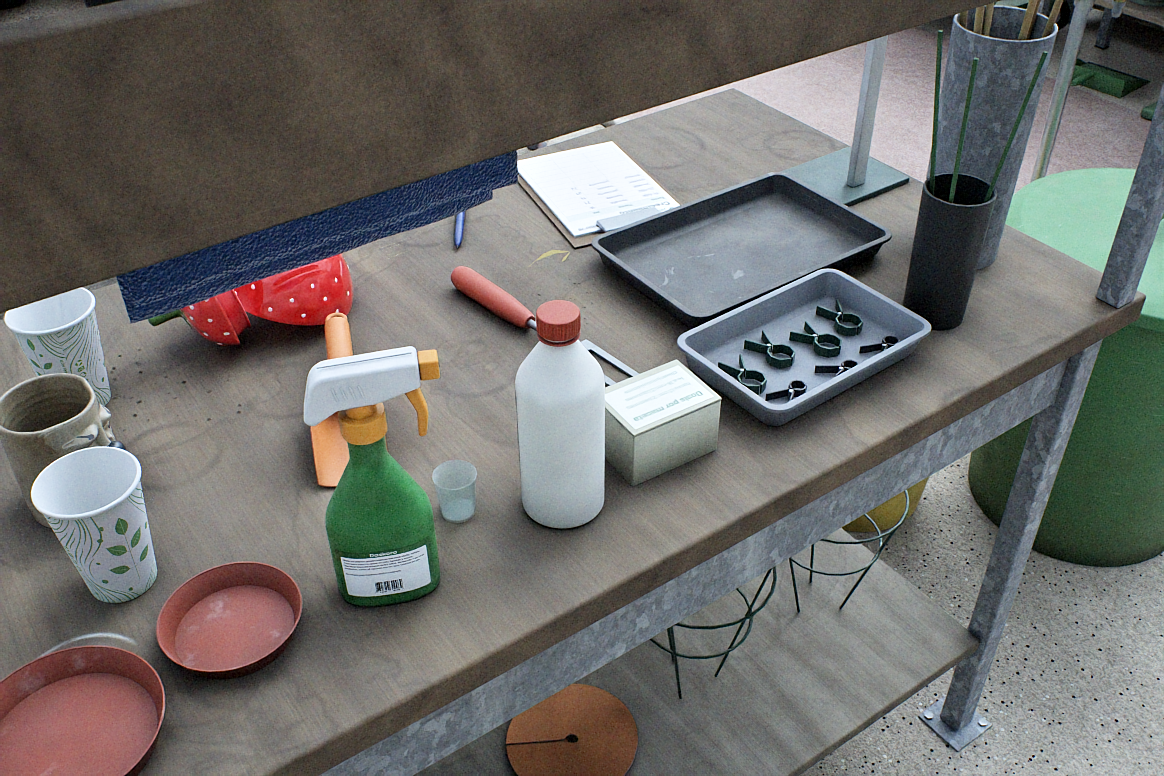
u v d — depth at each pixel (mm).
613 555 935
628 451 982
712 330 1140
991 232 1253
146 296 613
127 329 1199
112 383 1125
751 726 1480
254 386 1119
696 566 1036
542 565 927
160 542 950
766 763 1436
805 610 1635
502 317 1197
